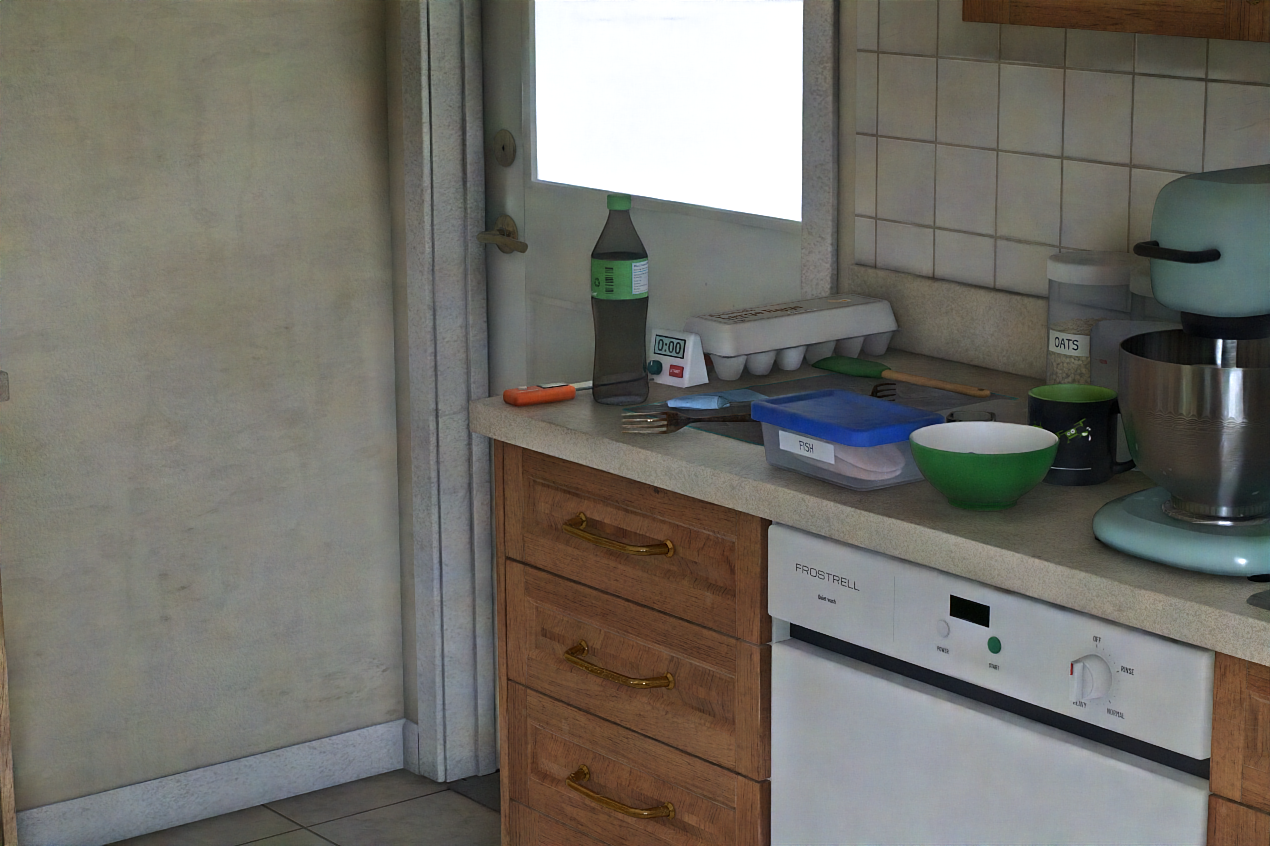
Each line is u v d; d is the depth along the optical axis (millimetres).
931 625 2621
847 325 3348
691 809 2980
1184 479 2394
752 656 2850
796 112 3737
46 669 4137
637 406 3109
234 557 4316
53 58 3973
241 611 4341
